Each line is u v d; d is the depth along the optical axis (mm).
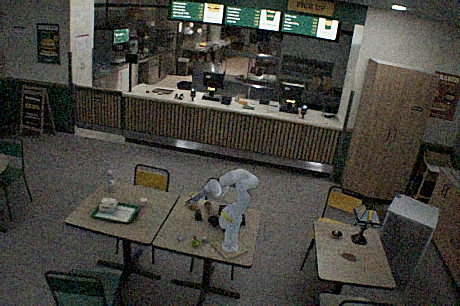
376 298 3088
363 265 2453
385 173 4670
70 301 2162
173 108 5483
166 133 5687
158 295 2903
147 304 2788
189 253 2412
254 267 3399
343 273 2358
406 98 4244
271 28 6483
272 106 5367
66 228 3566
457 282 3139
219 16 6567
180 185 4777
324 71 7316
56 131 6007
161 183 3410
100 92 5622
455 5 2228
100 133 6160
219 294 3007
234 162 5672
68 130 5960
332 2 4464
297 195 4876
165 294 2926
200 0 4767
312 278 3315
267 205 4544
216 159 5702
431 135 4866
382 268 2430
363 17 4458
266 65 9433
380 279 2314
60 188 4288
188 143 5678
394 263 3131
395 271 3154
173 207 2979
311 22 6307
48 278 1955
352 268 2415
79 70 5795
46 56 5507
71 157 5140
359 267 2430
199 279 3158
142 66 9117
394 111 4336
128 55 5351
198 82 7299
